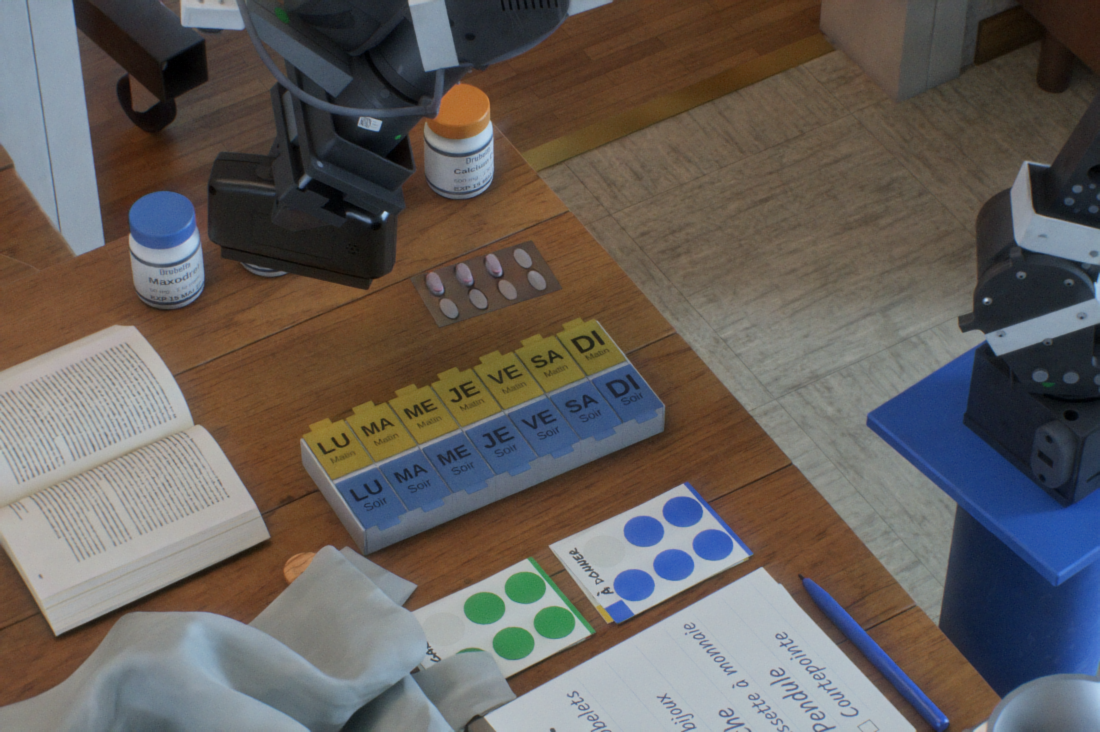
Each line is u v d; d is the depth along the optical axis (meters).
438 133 2.088
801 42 3.385
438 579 1.898
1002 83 3.344
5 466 1.925
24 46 2.621
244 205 1.887
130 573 1.881
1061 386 1.942
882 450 2.982
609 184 3.234
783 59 3.366
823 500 1.942
